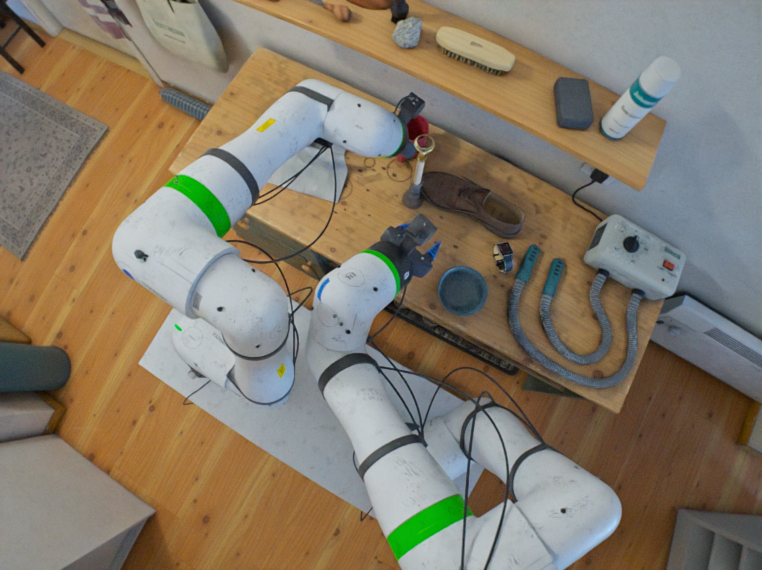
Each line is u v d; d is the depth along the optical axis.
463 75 0.783
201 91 1.898
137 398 1.753
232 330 0.571
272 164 0.739
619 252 1.006
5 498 1.163
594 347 1.063
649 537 1.620
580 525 0.484
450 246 1.119
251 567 1.613
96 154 1.991
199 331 0.923
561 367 1.035
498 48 0.753
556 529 0.487
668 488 1.662
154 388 1.762
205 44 1.238
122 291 1.849
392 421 0.644
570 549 0.479
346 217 1.136
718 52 0.583
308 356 0.753
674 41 0.613
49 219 1.923
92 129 2.015
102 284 1.856
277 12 0.817
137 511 1.570
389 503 0.555
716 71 0.613
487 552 0.486
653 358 1.778
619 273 1.034
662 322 1.389
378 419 0.643
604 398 1.036
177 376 1.146
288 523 1.651
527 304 1.087
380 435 0.622
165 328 1.174
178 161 1.173
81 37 2.137
